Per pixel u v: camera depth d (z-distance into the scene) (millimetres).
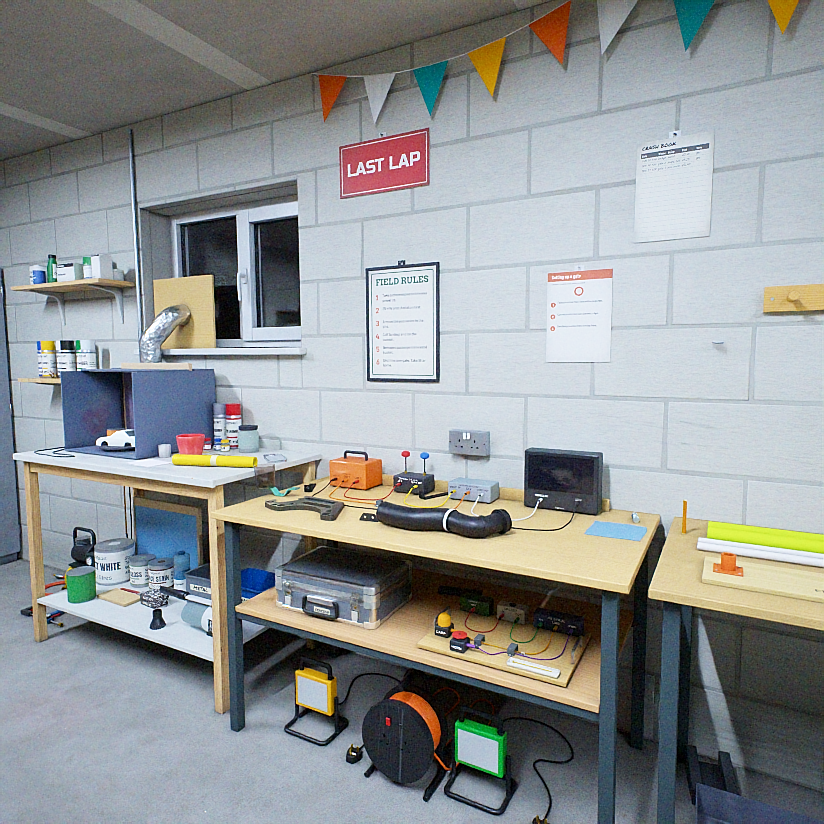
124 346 3051
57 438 3404
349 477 2219
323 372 2450
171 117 2745
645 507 1880
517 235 2005
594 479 1829
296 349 2443
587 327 1914
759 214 1668
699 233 1738
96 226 3073
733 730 1813
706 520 1789
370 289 2296
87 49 2186
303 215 2430
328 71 2313
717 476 1775
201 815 1629
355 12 1948
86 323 3184
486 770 1681
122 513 3176
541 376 2006
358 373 2366
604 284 1878
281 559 2652
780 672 1738
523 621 1759
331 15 1965
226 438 2668
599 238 1877
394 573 1872
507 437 2083
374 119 2178
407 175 2179
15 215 3412
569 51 1876
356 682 2273
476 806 1642
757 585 1259
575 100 1879
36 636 2620
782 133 1626
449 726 2004
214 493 2007
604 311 1885
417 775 1677
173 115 2738
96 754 1881
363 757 1853
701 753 1865
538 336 1999
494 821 1601
